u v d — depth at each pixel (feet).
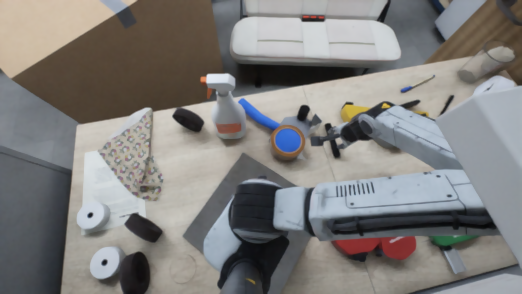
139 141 2.291
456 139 0.262
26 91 6.005
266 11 5.665
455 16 6.134
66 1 3.020
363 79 2.650
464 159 0.258
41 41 2.746
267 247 1.349
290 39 5.320
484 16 3.121
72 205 2.072
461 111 0.251
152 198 2.099
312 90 2.584
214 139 2.339
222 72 5.747
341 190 0.908
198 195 2.118
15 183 1.760
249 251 1.340
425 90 2.599
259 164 2.198
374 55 5.168
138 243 1.957
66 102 3.182
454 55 3.614
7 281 1.573
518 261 0.224
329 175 2.204
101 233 1.984
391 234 0.810
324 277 1.872
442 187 0.743
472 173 0.252
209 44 4.703
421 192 0.760
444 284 1.887
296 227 0.885
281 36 5.360
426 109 2.502
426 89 2.605
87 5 2.995
